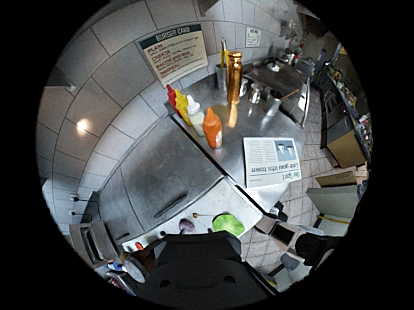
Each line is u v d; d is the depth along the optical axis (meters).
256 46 0.435
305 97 0.393
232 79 0.308
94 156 0.244
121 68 0.164
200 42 0.262
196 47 0.276
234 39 0.319
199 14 0.133
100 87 0.145
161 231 0.229
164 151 0.345
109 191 0.308
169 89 0.309
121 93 0.227
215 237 0.072
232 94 0.382
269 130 0.340
